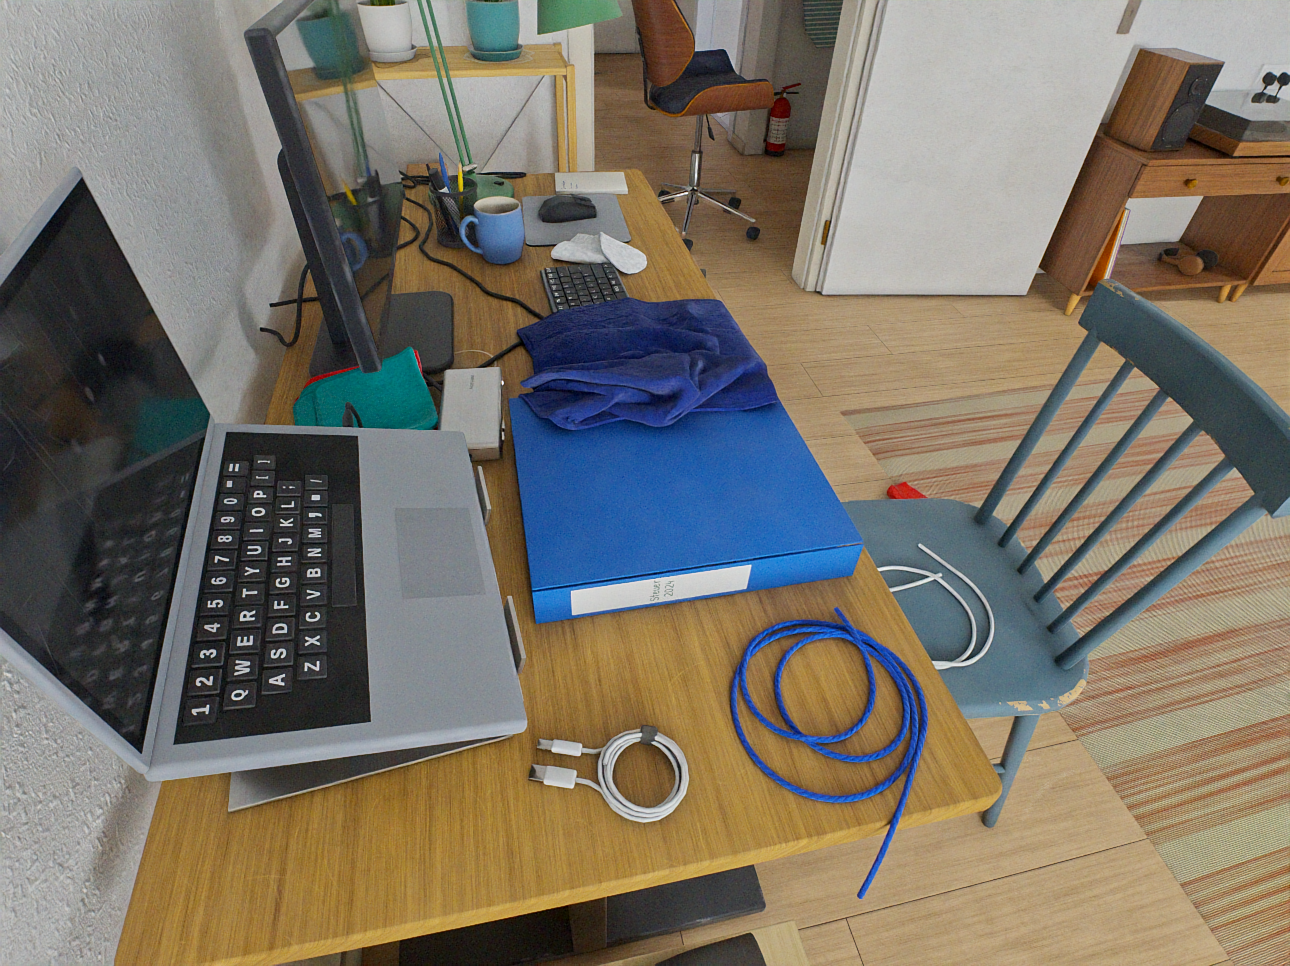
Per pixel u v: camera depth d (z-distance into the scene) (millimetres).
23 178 506
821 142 2408
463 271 1147
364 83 910
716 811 525
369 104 923
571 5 1024
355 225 718
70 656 338
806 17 3499
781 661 619
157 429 492
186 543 498
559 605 634
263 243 1054
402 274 1147
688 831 514
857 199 2422
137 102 696
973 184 2410
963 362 2357
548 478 720
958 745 569
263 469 584
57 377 381
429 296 1070
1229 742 1350
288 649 463
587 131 2143
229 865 486
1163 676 1460
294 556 523
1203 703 1414
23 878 426
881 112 2231
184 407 549
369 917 465
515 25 1750
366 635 490
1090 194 2420
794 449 766
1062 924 1114
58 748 475
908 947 1087
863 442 2022
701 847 506
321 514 562
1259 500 713
